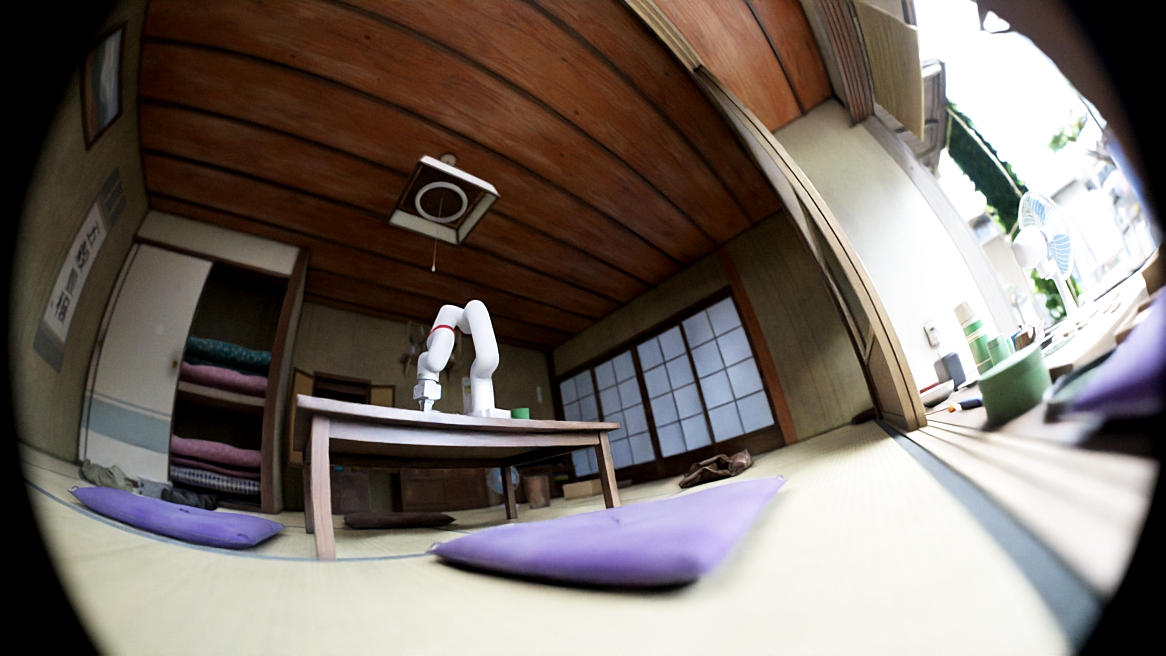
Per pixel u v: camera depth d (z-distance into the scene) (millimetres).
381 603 259
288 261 2007
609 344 4226
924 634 57
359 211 2025
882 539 183
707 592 234
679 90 1716
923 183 1241
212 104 787
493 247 2800
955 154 1589
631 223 2846
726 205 2780
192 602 84
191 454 1087
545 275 3291
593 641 183
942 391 724
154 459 746
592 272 3429
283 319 1849
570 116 1816
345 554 519
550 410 4637
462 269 2973
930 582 90
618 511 664
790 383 2611
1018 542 52
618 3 1175
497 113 1695
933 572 96
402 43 1127
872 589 124
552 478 3656
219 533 300
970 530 103
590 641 184
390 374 3204
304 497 818
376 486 2610
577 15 1221
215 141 996
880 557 157
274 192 1582
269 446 1480
